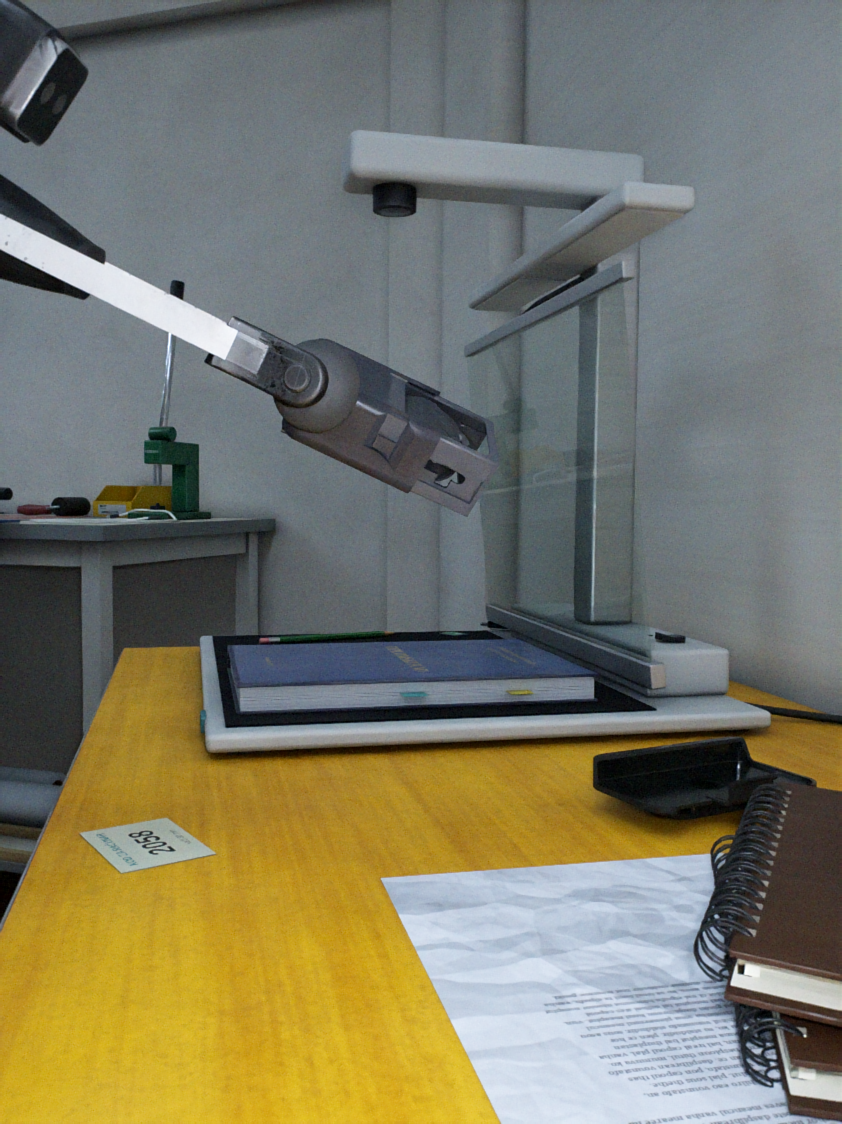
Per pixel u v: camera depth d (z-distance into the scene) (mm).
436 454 467
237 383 2429
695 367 1216
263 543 2432
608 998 399
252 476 2431
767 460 1065
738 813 637
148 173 2472
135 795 663
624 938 454
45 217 440
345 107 2300
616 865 544
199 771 722
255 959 430
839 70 944
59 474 2607
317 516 2383
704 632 1199
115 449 2549
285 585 2420
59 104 459
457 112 2054
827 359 964
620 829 604
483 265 1878
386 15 2257
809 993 347
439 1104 329
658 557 1316
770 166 1057
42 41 427
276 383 427
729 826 611
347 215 2314
